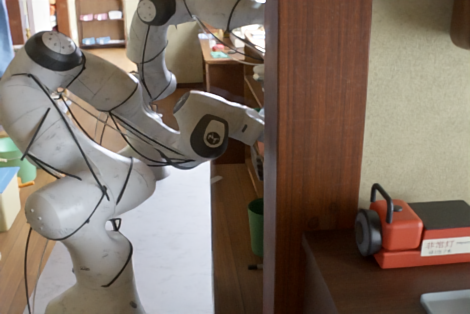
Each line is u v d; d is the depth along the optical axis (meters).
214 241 2.620
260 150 2.722
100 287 1.067
